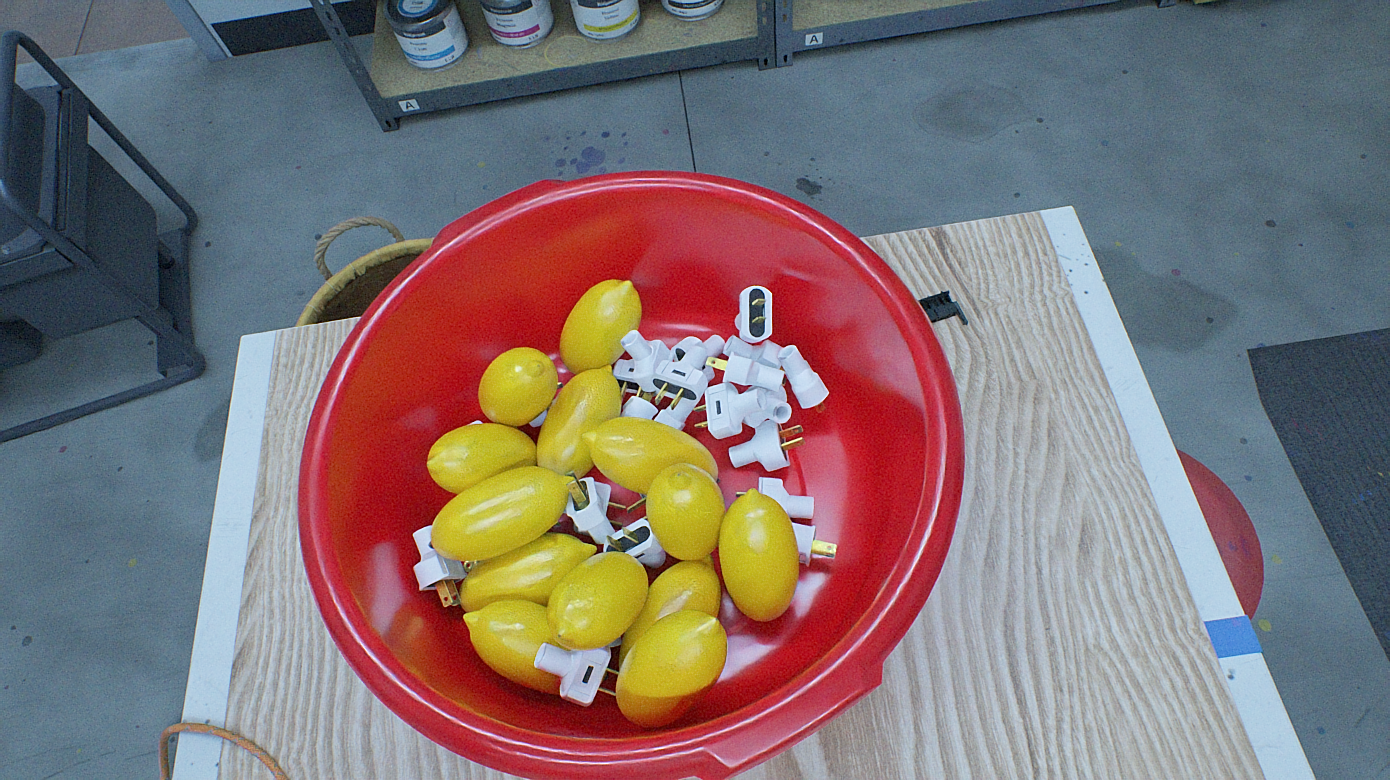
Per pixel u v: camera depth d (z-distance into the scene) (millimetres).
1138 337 1636
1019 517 592
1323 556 1416
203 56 2286
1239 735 517
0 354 1740
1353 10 1976
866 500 597
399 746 560
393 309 555
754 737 412
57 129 1540
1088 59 1983
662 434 561
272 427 683
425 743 559
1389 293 1630
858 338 571
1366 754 1278
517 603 533
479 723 427
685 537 518
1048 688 539
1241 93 1893
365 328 545
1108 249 1735
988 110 1938
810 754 535
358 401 541
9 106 1394
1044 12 2012
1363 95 1858
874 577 512
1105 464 604
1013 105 1938
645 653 467
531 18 1973
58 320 1653
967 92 1969
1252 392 1563
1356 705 1310
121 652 1534
